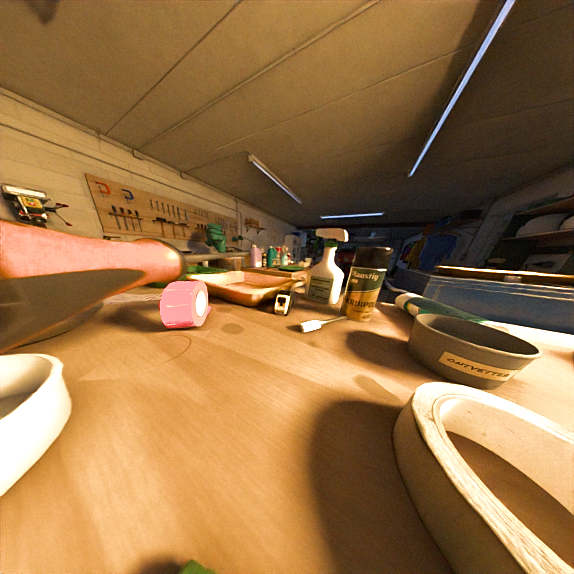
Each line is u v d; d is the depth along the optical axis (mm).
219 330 238
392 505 78
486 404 99
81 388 131
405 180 1965
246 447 98
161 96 1049
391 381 158
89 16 696
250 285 554
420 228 4787
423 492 74
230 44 764
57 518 69
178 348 190
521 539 51
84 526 67
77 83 995
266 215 3952
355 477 87
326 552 65
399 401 136
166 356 175
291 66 839
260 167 1772
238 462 91
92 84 996
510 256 1671
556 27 650
